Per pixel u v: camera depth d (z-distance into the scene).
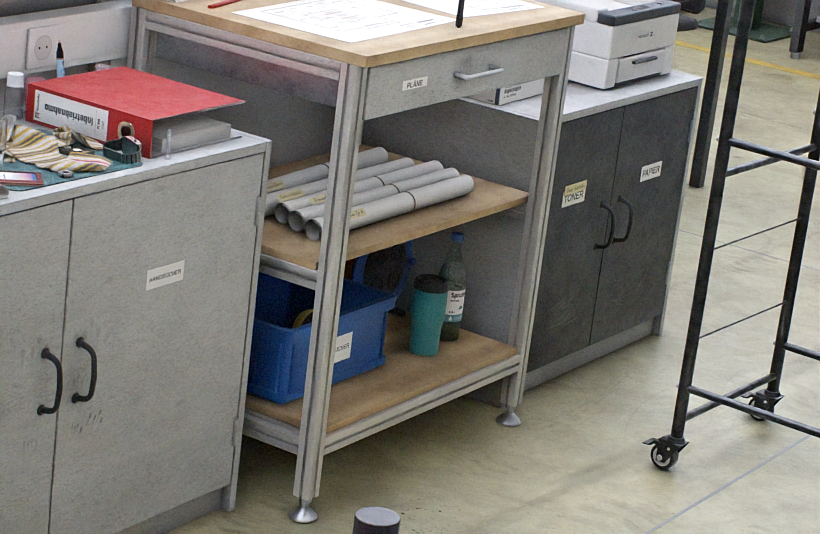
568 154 5.446
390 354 5.182
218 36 4.609
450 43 4.662
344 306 5.123
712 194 5.033
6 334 3.985
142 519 4.479
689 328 5.131
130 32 4.737
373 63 4.441
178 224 4.321
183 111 4.337
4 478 4.086
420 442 5.226
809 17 10.748
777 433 5.561
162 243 4.295
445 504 4.904
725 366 5.992
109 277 4.187
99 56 4.700
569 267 5.609
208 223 4.401
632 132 5.702
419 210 5.031
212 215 4.405
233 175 4.428
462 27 4.792
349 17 4.748
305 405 4.665
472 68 4.794
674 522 4.960
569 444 5.326
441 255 5.507
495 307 5.448
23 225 3.946
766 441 5.500
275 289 5.152
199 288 4.434
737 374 5.942
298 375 4.819
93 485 4.315
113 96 4.383
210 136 4.426
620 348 6.028
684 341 6.148
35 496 4.175
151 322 4.332
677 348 6.085
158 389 4.409
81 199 4.060
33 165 4.125
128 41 4.762
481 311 5.473
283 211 4.829
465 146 5.409
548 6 5.137
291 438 4.702
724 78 9.488
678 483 5.177
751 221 7.395
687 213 7.393
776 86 9.463
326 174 5.105
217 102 4.436
